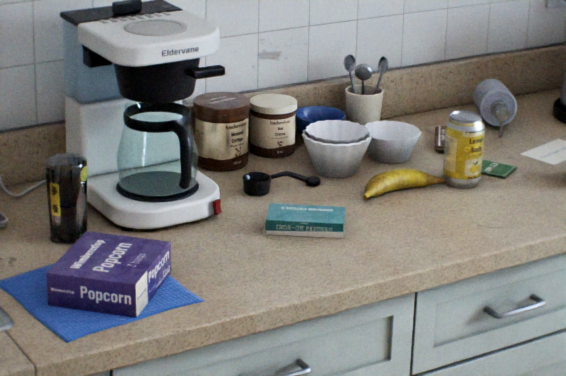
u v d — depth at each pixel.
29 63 2.241
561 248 2.137
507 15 2.763
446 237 2.106
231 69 2.455
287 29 2.491
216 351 1.870
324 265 1.999
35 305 1.847
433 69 2.668
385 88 2.619
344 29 2.559
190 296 1.887
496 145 2.514
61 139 2.287
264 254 2.030
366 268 1.992
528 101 2.775
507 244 2.086
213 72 2.050
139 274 1.832
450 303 2.089
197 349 1.852
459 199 2.257
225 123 2.318
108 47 2.004
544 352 2.233
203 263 1.995
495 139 2.546
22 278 1.926
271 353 1.931
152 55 1.992
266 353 1.927
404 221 2.162
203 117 2.324
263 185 2.241
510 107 2.586
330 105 2.563
